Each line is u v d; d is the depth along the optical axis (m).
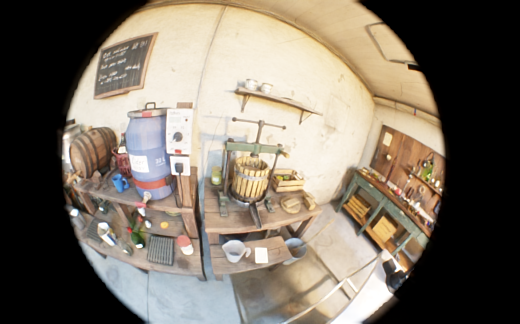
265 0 0.356
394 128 1.073
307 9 0.358
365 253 0.918
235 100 0.878
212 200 0.832
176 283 0.536
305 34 0.679
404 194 0.859
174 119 0.366
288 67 0.841
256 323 0.353
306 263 0.955
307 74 0.906
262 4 0.413
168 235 0.649
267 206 0.875
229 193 0.831
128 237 0.449
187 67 0.639
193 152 0.961
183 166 0.460
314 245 1.186
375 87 1.035
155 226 0.661
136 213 0.978
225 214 0.731
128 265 0.415
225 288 0.644
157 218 0.734
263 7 0.454
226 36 0.589
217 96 0.824
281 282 0.756
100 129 0.387
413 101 0.490
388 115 1.149
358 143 1.618
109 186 0.436
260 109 0.965
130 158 0.411
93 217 0.325
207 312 0.385
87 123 0.360
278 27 0.614
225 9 0.413
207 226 0.625
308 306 0.474
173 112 0.354
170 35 0.429
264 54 0.743
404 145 0.892
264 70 0.816
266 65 0.797
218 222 0.673
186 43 0.526
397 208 0.730
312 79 0.941
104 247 0.241
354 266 0.785
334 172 1.678
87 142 0.253
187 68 0.643
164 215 0.789
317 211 0.904
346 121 1.310
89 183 0.321
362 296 0.166
